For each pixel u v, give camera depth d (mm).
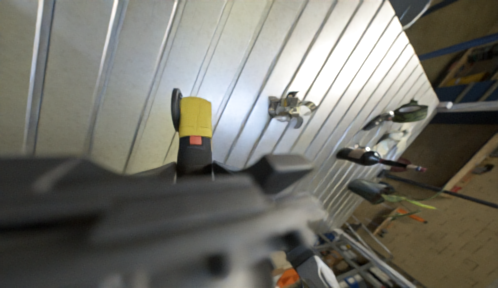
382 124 421
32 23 130
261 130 272
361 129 392
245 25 191
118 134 190
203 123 143
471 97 1409
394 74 346
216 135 242
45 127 161
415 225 1782
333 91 297
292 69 243
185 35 173
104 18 144
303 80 260
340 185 485
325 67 265
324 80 277
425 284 1565
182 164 124
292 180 53
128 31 154
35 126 164
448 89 1568
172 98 132
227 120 238
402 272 1727
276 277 909
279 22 205
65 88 154
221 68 202
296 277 1162
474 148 1634
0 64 133
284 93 264
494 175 1470
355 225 1871
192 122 138
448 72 1756
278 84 245
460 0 1444
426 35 1476
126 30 153
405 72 359
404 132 459
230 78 212
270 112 260
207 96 211
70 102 160
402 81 370
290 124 292
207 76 200
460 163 1675
